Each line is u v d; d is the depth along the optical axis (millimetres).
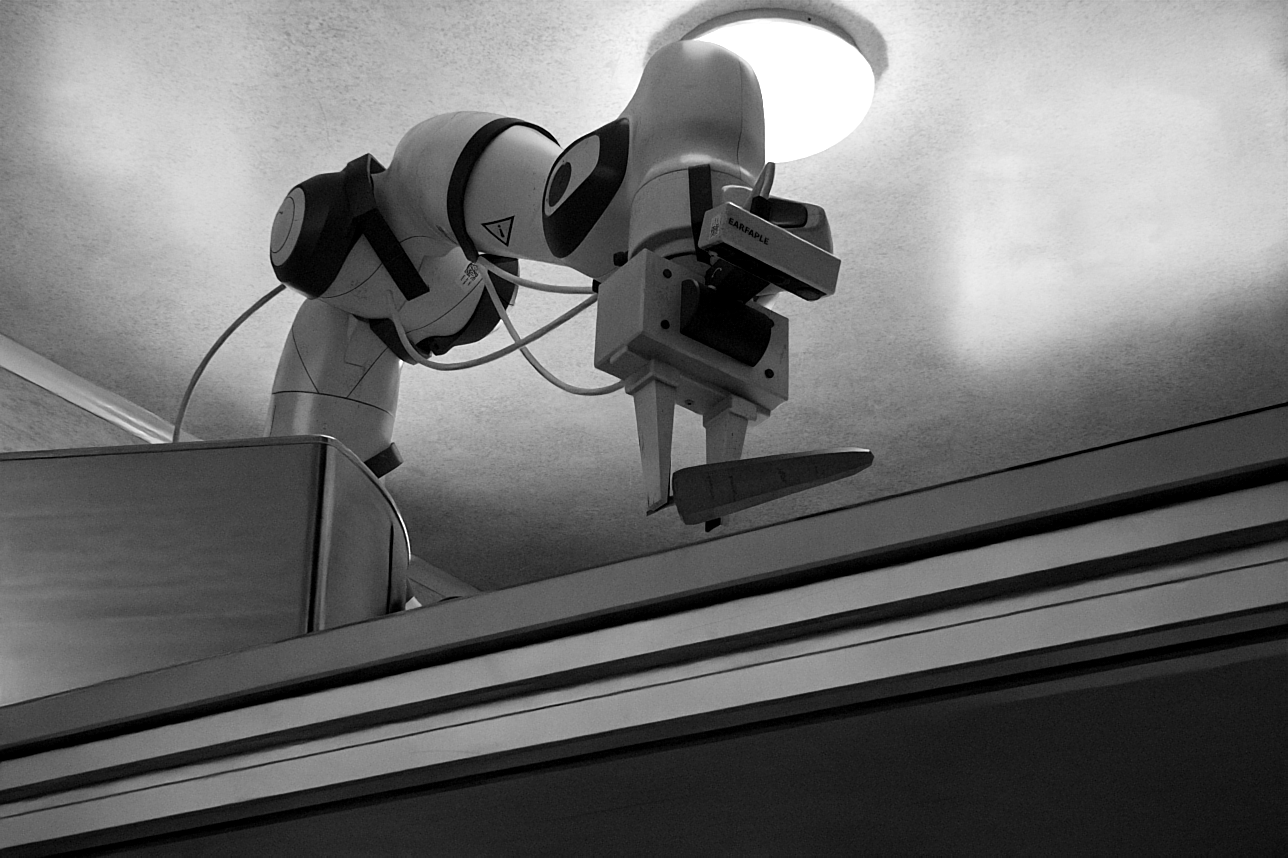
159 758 859
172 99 3570
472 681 787
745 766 920
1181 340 4334
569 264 1446
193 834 868
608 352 1280
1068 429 4708
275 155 3721
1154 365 4433
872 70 3493
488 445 4783
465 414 4641
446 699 792
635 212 1352
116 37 3416
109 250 4014
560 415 4645
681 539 5271
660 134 1368
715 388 1300
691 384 1292
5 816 895
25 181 3799
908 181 3796
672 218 1321
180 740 856
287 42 3426
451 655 794
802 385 4515
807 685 709
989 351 4377
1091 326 4281
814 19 3355
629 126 1410
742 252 1256
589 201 1404
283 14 3360
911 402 4588
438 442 4769
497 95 3557
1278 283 4126
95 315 4242
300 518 1120
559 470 4904
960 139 3675
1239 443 649
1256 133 3661
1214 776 932
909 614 710
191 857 1058
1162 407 4609
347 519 1144
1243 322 4266
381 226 1719
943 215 3899
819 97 3377
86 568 1124
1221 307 4211
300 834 1020
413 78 3514
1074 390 4536
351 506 1151
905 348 4365
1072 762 914
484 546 5312
